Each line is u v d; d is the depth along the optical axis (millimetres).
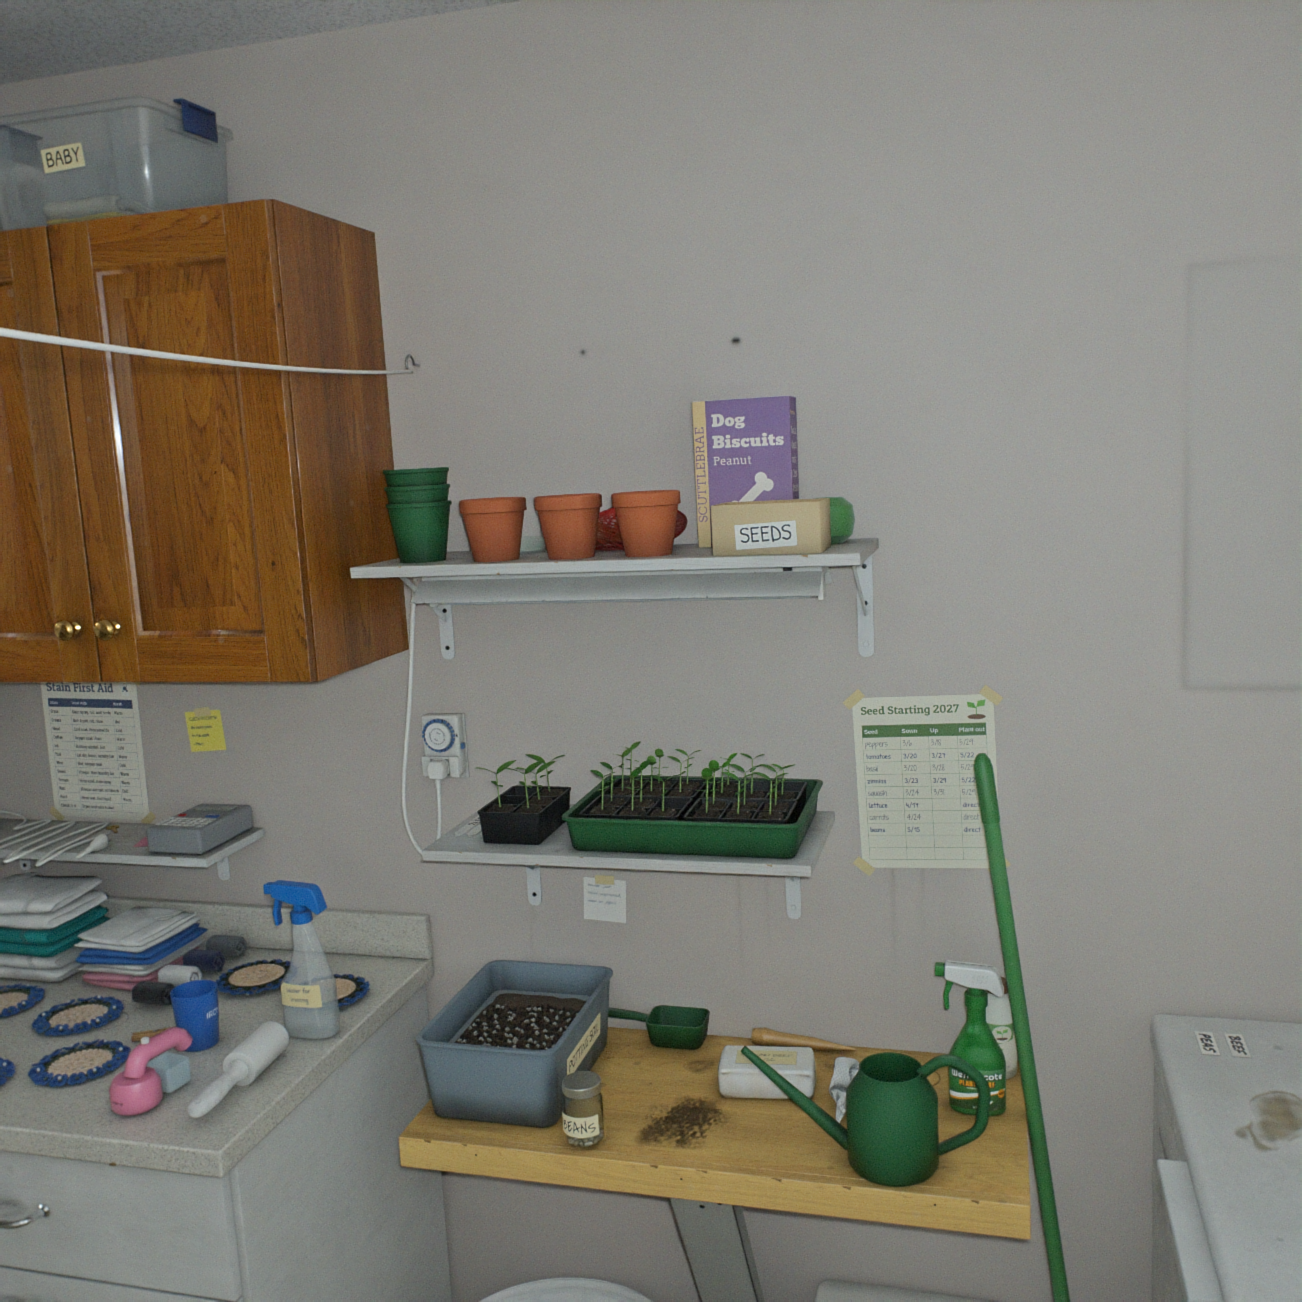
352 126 2017
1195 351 1737
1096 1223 1977
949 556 1872
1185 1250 1358
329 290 1894
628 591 1809
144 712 2309
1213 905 1850
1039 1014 1947
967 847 1935
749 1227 2143
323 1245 1870
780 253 1868
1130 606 1814
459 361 2032
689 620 1998
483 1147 1792
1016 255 1780
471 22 1937
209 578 1856
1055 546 1829
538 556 1876
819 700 1961
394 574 1827
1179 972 1879
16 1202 1751
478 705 2123
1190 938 1867
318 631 1855
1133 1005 1906
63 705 2356
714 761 1877
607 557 1788
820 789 1984
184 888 2349
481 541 1812
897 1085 1635
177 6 1862
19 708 2385
